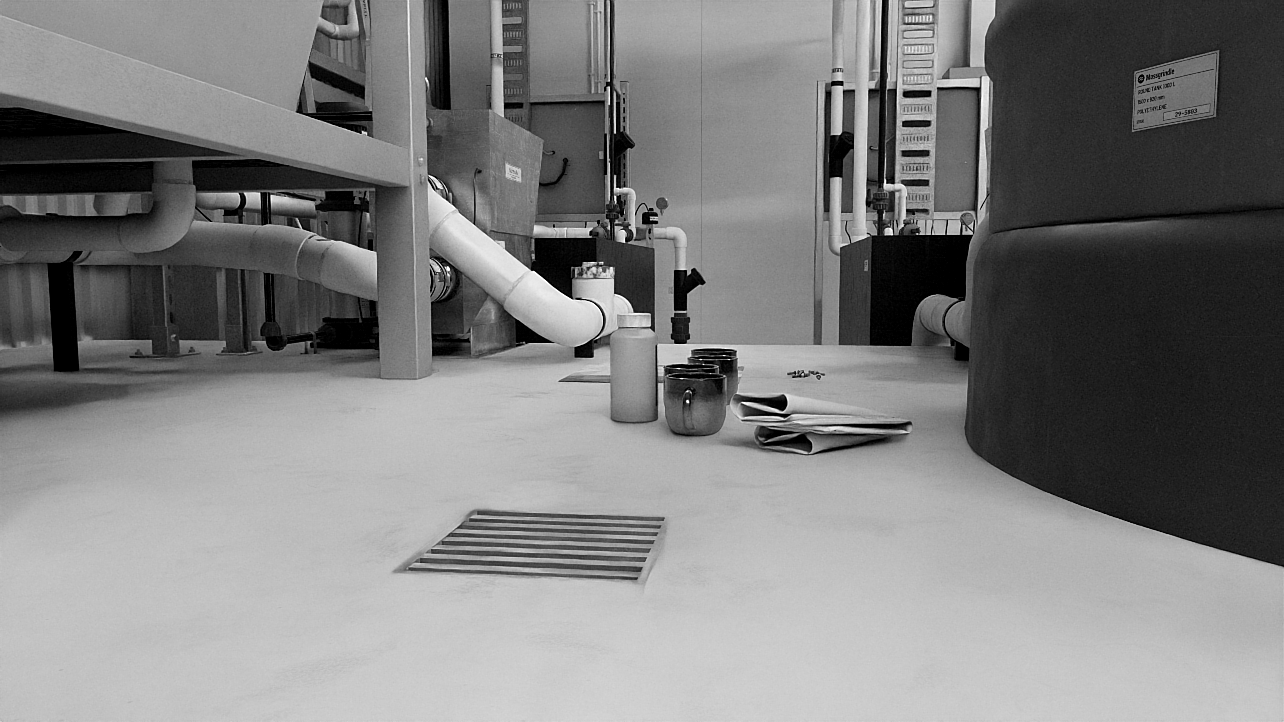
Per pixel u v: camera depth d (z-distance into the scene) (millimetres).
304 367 2310
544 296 2259
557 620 630
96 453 1217
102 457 1191
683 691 523
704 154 6185
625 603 662
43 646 588
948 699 512
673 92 6176
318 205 2843
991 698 513
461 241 2265
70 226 1844
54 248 1869
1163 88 844
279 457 1187
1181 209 835
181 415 1539
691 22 6118
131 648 585
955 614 639
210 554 780
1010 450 1069
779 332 6225
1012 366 1068
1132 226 882
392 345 2040
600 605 658
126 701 513
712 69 6128
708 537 825
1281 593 678
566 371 2199
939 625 619
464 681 536
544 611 647
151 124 1174
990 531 841
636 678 540
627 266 3992
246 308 2688
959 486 1017
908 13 4887
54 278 2219
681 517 892
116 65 1111
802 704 507
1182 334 813
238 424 1446
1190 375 806
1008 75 1144
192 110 1256
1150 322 844
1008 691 522
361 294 2248
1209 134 804
